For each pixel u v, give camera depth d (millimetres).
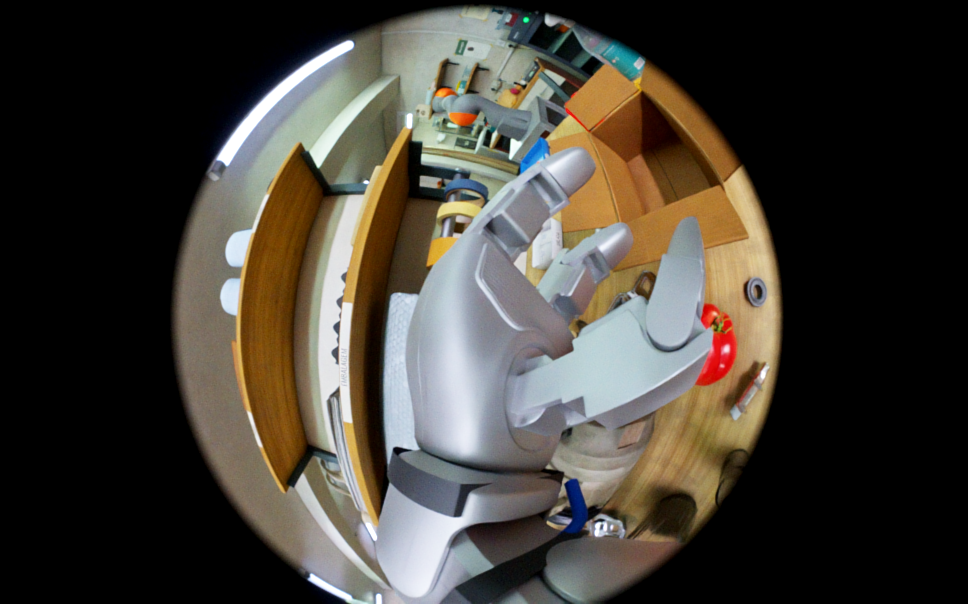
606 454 114
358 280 233
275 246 238
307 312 390
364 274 256
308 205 319
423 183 3072
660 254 93
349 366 227
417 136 2899
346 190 382
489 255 67
